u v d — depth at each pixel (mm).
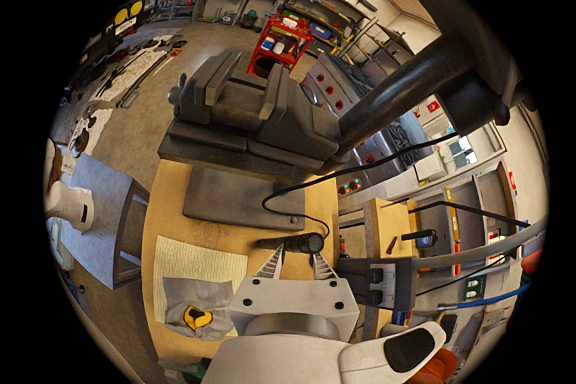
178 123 116
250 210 363
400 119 1233
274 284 105
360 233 1691
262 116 108
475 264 722
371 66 1237
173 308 195
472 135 2152
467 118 94
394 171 893
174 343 162
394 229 444
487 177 770
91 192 212
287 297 91
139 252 645
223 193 343
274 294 93
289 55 1324
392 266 293
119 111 706
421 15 897
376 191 2126
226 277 307
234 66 105
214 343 220
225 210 333
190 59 1294
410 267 258
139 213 728
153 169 868
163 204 287
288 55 1314
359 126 174
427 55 75
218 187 341
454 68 61
